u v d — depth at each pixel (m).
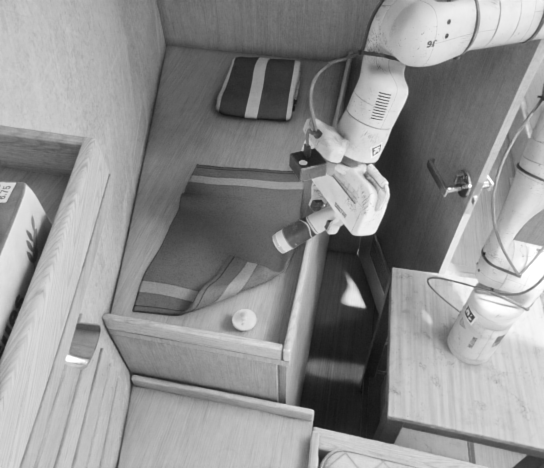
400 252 1.577
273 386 0.896
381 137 0.644
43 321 0.322
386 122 0.630
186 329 0.809
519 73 0.868
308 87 1.389
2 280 0.314
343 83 1.325
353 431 1.630
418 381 1.004
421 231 1.379
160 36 1.490
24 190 0.353
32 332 0.307
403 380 1.005
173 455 0.909
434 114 1.214
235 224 1.019
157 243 0.993
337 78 1.418
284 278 0.927
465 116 1.064
